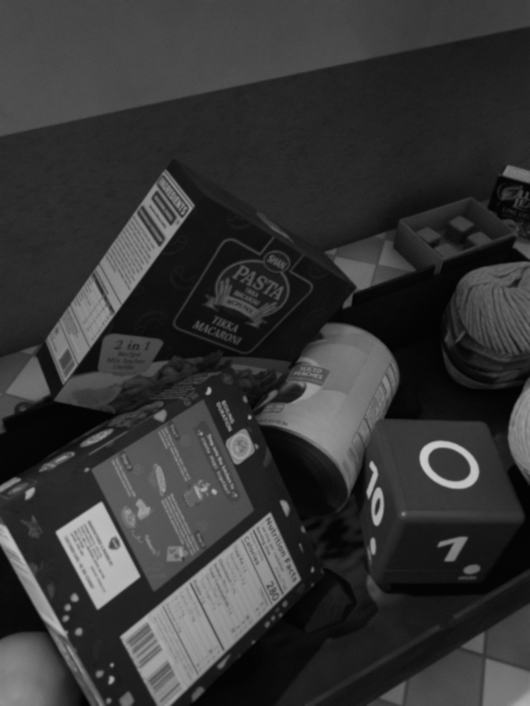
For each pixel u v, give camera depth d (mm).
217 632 304
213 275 310
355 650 358
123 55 477
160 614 287
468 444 346
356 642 361
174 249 288
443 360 510
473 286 442
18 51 440
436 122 686
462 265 476
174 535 294
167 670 286
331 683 345
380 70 602
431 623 369
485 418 472
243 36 512
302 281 344
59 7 433
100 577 271
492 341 427
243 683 344
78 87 477
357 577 385
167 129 537
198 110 538
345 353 392
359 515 377
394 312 475
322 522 411
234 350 355
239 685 343
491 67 669
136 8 458
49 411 368
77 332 314
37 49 445
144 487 287
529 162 817
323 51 558
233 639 309
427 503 313
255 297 334
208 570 304
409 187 737
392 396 414
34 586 263
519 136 770
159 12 468
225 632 306
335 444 349
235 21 500
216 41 504
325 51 559
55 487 263
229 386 320
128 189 558
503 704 420
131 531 282
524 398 306
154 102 514
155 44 482
